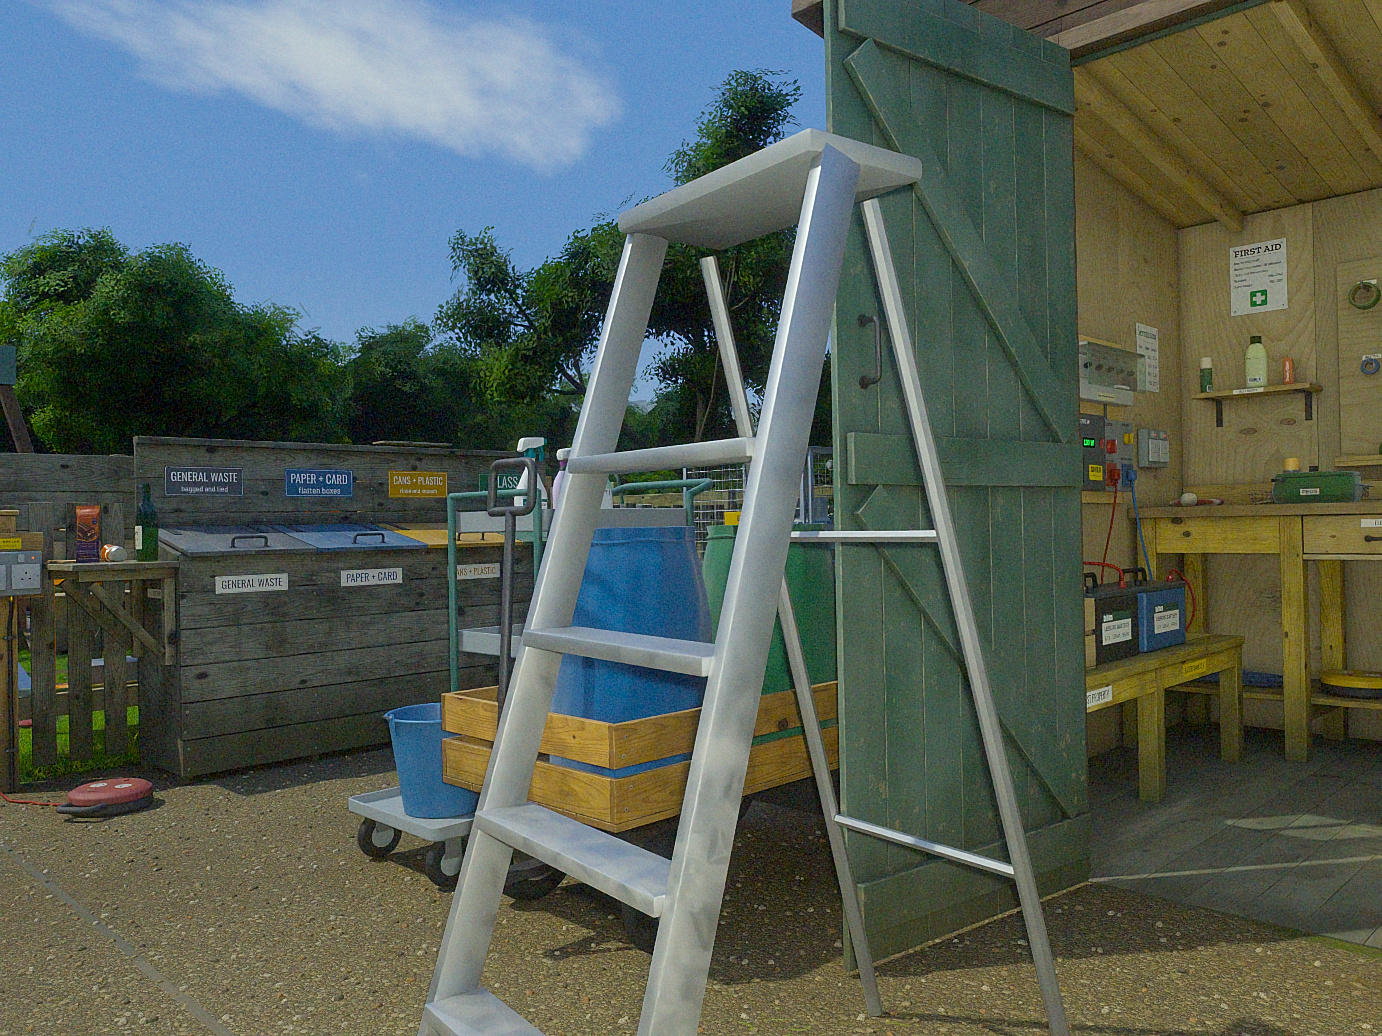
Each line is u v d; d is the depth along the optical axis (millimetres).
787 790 2791
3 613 3596
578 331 27278
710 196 1396
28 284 29383
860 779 2022
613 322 1538
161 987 2023
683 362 26847
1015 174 2349
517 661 1465
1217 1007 1853
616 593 2178
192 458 4103
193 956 2169
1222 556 4345
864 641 2035
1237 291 4292
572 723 2039
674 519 3061
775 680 2487
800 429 1198
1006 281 2323
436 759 2629
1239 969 2006
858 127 2049
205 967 2113
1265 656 4233
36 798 3512
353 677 4088
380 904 2440
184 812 3297
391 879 2623
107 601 3521
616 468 1393
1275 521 3702
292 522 4380
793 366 1195
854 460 1997
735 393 1643
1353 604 4013
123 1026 1866
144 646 3906
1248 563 4275
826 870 2624
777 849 2801
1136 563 4094
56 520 3899
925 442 1378
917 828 2117
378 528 4520
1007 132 2334
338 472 4526
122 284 27809
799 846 2823
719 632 1135
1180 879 2494
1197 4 2293
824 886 2509
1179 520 3933
